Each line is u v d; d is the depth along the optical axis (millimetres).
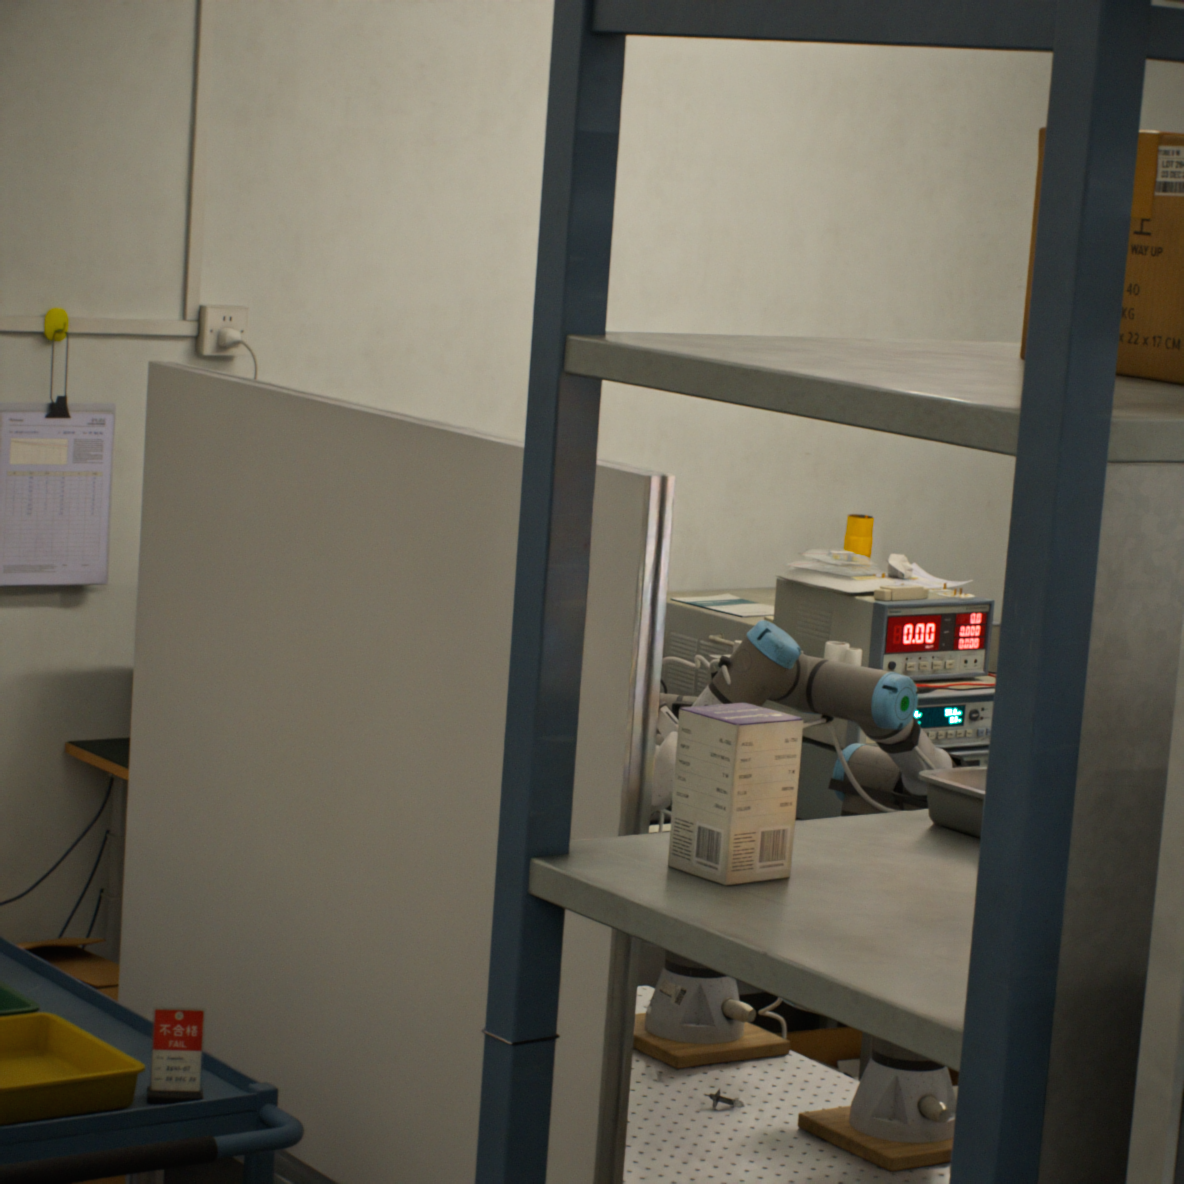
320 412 3477
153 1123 3268
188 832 3767
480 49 5967
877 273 6634
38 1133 3191
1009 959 1938
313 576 3502
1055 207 1881
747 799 2307
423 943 3339
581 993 3100
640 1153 3688
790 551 6626
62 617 5659
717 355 2188
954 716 5425
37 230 5502
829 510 6669
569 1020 3119
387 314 5948
